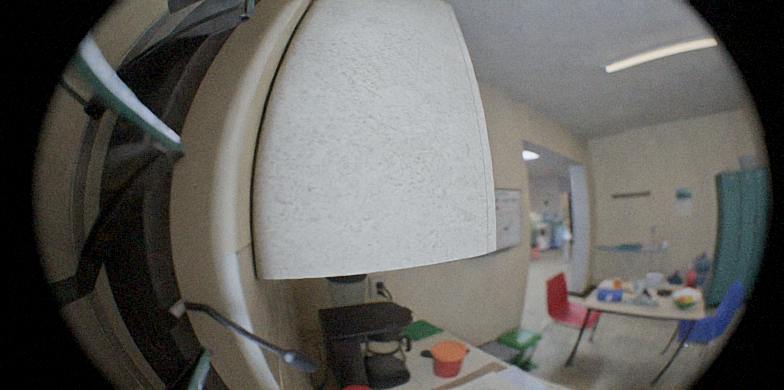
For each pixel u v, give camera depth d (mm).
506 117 1527
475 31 884
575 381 692
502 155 1426
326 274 186
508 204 1381
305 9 191
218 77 113
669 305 494
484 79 1410
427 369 518
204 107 110
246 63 124
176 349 52
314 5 198
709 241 746
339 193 201
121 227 54
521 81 1370
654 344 578
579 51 843
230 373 87
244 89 125
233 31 111
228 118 119
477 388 383
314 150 194
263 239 165
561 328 1535
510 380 393
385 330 437
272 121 177
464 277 1167
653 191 1633
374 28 239
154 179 66
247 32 121
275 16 132
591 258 2265
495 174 1365
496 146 1408
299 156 187
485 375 445
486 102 1438
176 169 100
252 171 172
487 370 472
